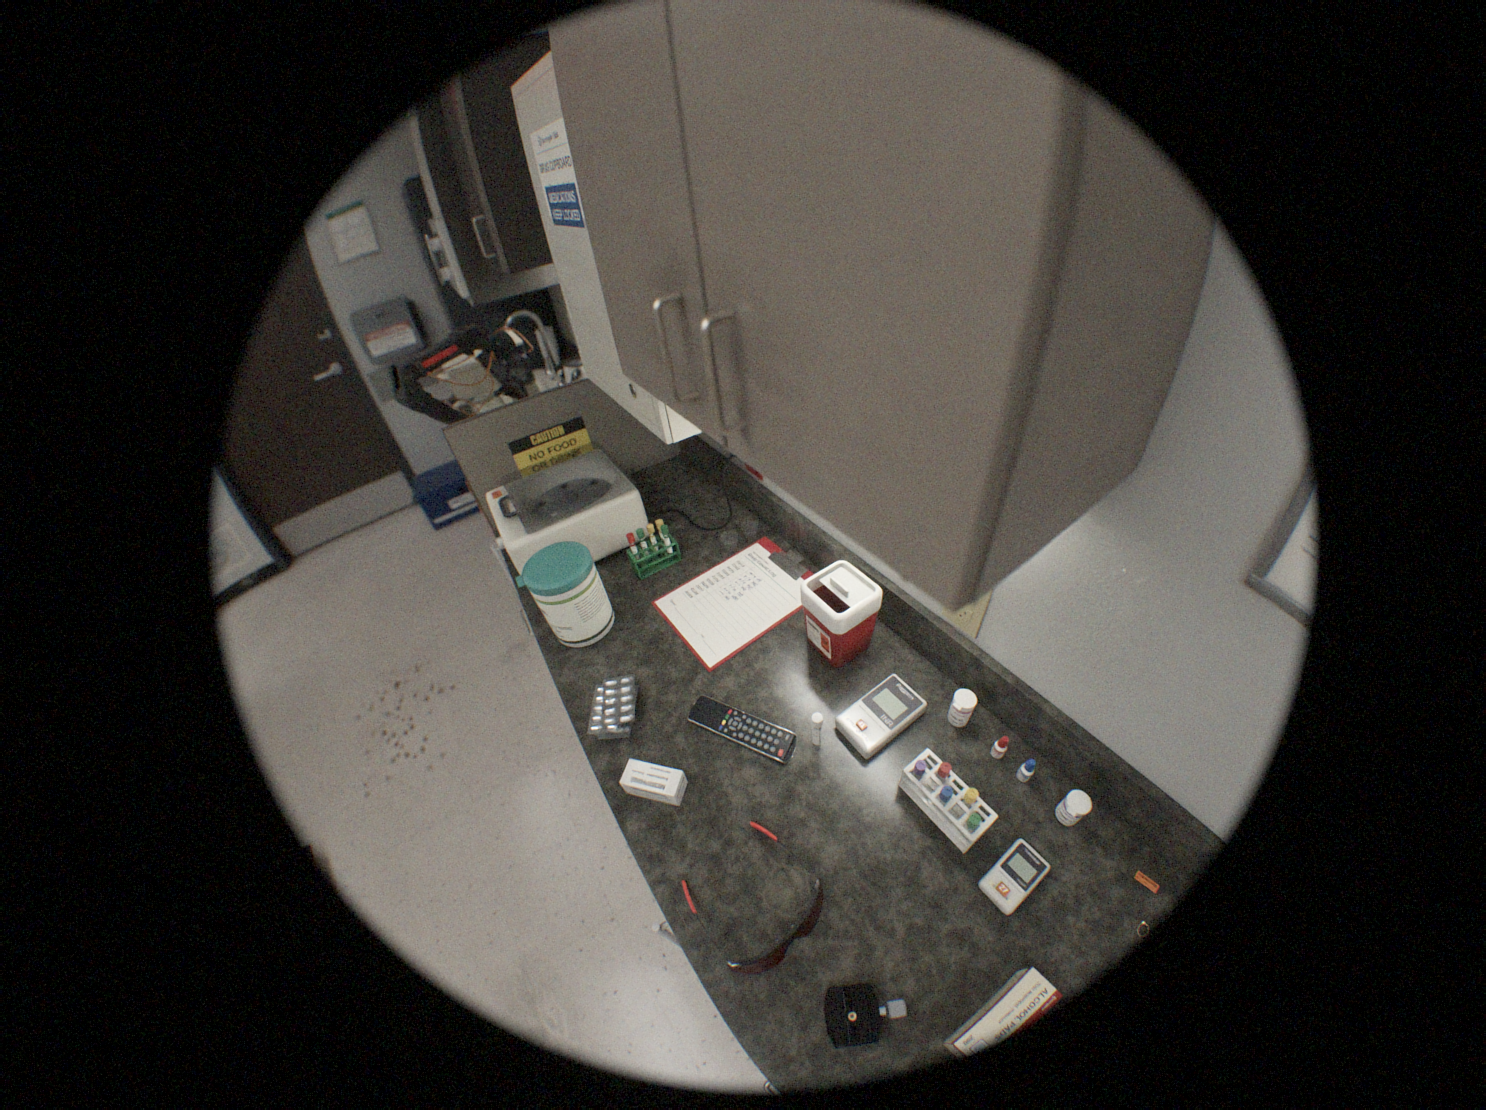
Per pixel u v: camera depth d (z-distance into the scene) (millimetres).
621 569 1117
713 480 1368
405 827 1511
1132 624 521
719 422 437
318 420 2509
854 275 270
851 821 673
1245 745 438
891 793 698
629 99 372
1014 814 654
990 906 568
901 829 658
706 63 280
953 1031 461
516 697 1916
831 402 338
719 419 435
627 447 1382
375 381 2540
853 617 779
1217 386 358
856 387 311
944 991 501
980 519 274
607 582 1087
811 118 240
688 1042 1052
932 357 252
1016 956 518
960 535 291
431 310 2544
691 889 618
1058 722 656
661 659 916
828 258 280
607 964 1209
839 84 215
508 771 1673
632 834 679
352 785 1625
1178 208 240
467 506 2889
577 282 909
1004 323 210
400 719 1853
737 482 1234
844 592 800
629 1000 1136
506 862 1430
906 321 255
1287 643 371
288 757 1699
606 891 1363
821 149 245
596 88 407
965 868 609
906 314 253
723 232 354
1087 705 623
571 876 1398
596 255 595
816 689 843
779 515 1115
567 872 1407
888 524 344
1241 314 315
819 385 341
